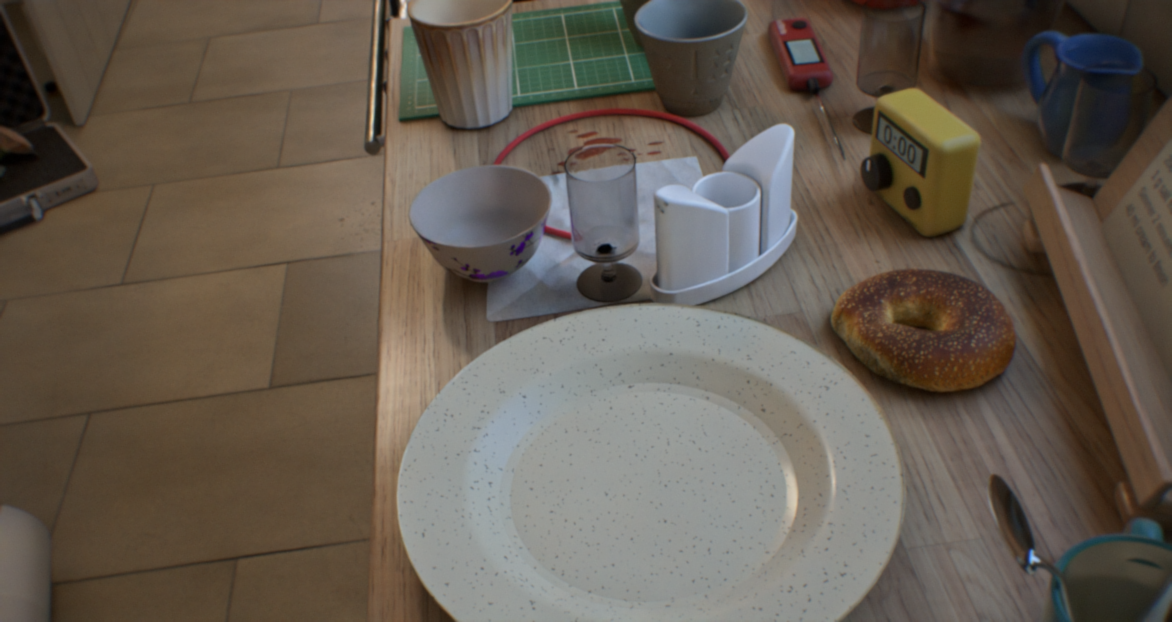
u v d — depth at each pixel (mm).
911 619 543
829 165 849
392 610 575
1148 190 687
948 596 551
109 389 2144
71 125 2975
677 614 540
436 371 712
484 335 734
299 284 2345
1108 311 651
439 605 544
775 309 727
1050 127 812
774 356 661
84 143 2894
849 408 622
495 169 794
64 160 2728
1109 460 607
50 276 2450
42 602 1655
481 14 937
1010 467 609
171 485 1935
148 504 1906
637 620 536
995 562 564
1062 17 994
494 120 936
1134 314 657
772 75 963
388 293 778
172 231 2542
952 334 651
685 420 651
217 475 1943
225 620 1710
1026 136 855
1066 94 795
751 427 642
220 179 2696
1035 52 843
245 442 1999
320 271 2373
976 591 552
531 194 785
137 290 2381
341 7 3398
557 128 929
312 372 2127
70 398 2134
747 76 966
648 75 976
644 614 545
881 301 689
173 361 2190
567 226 818
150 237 2531
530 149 907
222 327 2258
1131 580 488
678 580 566
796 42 966
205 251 2469
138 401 2110
